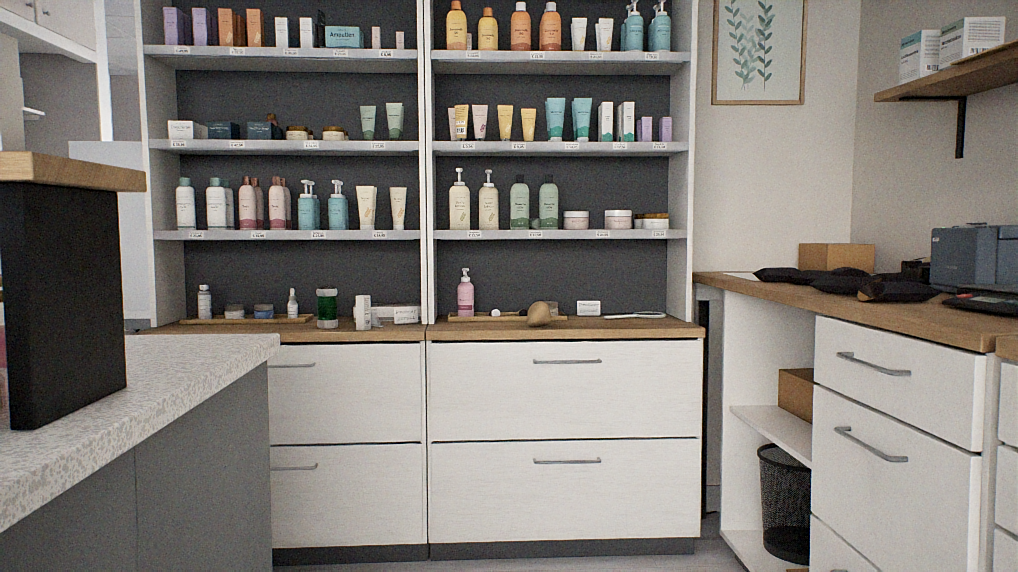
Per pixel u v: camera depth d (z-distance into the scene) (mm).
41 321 623
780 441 1972
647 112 2632
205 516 882
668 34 2408
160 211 2395
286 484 2275
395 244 2622
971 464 1174
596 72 2568
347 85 2568
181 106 2544
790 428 2092
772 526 2197
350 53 2323
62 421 643
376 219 2611
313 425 2264
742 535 2350
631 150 2397
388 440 2281
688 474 2343
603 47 2410
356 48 2368
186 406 785
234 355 964
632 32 2401
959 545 1204
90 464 591
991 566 1176
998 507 1116
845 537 1562
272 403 2252
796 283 2079
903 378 1347
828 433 1627
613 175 2644
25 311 606
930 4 2283
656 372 2309
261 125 2349
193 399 804
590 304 2616
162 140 2315
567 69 2517
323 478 2280
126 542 684
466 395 2283
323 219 2601
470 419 2290
